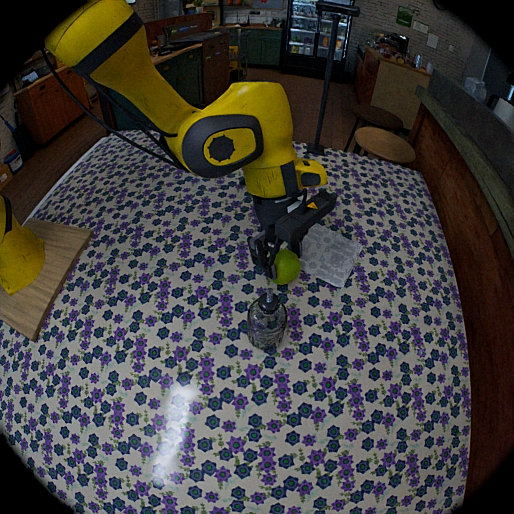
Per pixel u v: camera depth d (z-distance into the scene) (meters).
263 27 3.677
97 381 0.420
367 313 0.542
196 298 0.546
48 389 0.388
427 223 0.726
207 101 2.806
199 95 2.563
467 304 0.757
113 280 0.558
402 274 0.607
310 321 0.528
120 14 0.180
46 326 0.470
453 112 0.914
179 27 2.237
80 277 0.555
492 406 0.476
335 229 0.681
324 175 0.408
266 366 0.471
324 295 0.565
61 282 0.529
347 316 0.537
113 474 0.318
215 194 0.740
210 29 2.835
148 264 0.589
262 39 3.883
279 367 0.471
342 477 0.347
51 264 0.551
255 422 0.408
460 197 0.892
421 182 0.860
